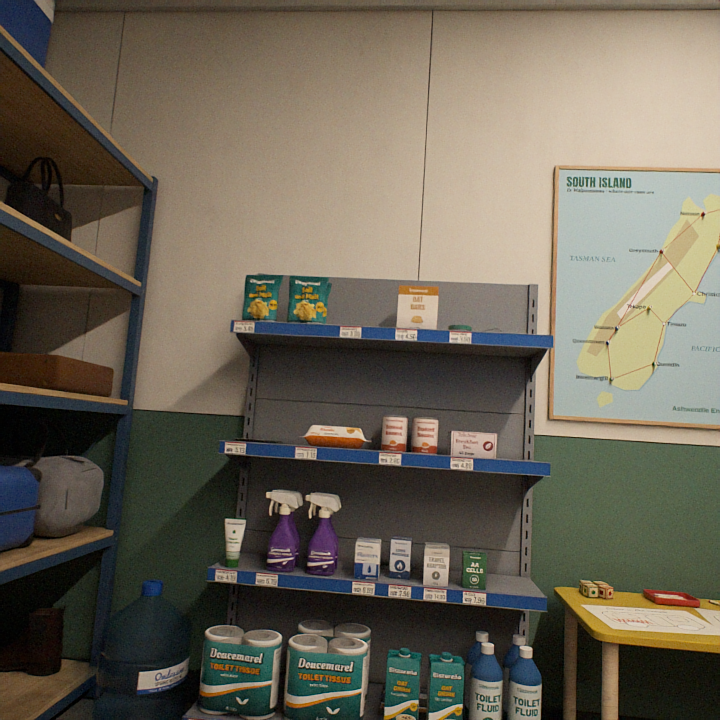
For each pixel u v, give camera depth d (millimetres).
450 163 2114
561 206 2048
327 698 1563
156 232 2180
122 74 2276
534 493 1944
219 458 2051
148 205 2137
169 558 2022
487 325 1974
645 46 2106
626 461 1931
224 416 2069
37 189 1801
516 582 1773
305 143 2173
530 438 1905
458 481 1918
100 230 2201
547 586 1904
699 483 1903
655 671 1844
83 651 2007
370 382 1984
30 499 1635
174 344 2118
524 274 2040
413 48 2183
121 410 2001
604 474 1932
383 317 2009
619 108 2085
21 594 2051
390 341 1805
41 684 1789
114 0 2286
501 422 1930
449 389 1958
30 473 1649
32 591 2049
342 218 2123
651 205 2021
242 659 1594
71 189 2232
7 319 2128
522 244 2054
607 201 2036
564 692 1769
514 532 1882
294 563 1730
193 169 2199
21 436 2125
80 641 2013
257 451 1732
